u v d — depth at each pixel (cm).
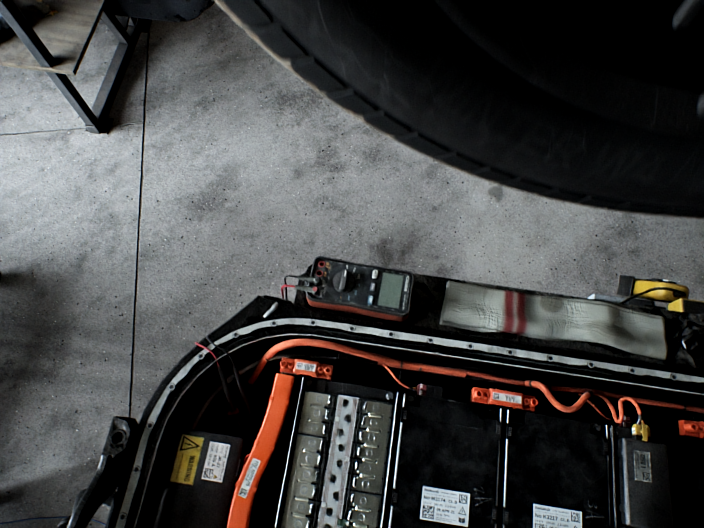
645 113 30.5
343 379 100.2
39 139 213.4
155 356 179.9
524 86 29.8
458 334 92.1
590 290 188.4
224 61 228.4
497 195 203.0
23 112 218.5
